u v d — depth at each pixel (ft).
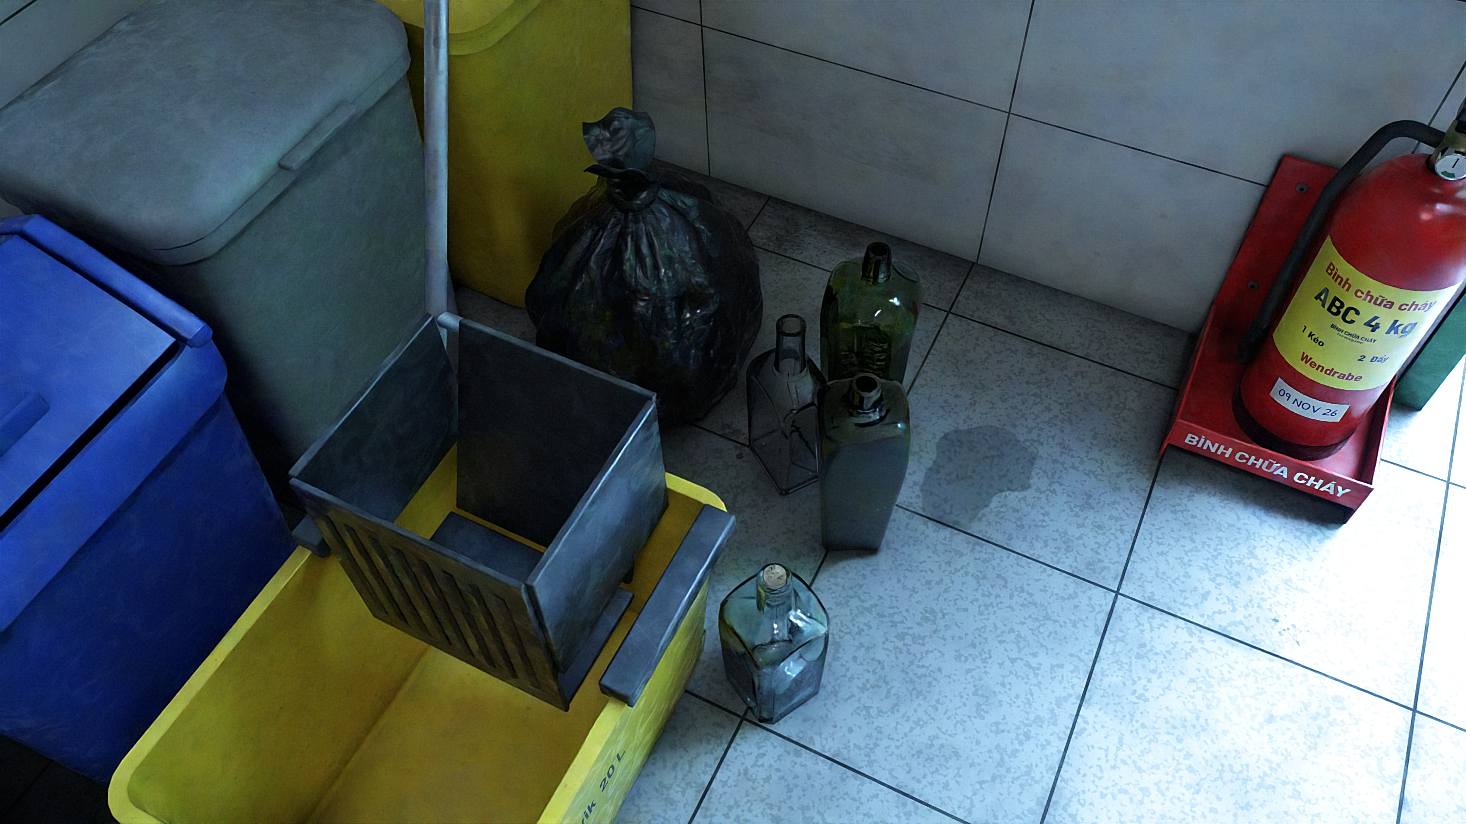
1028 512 4.165
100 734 3.162
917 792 3.565
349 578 3.045
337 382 3.837
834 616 3.933
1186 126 3.965
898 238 5.021
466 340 3.067
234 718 3.037
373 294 3.832
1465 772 3.569
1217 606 3.927
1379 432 4.081
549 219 4.522
